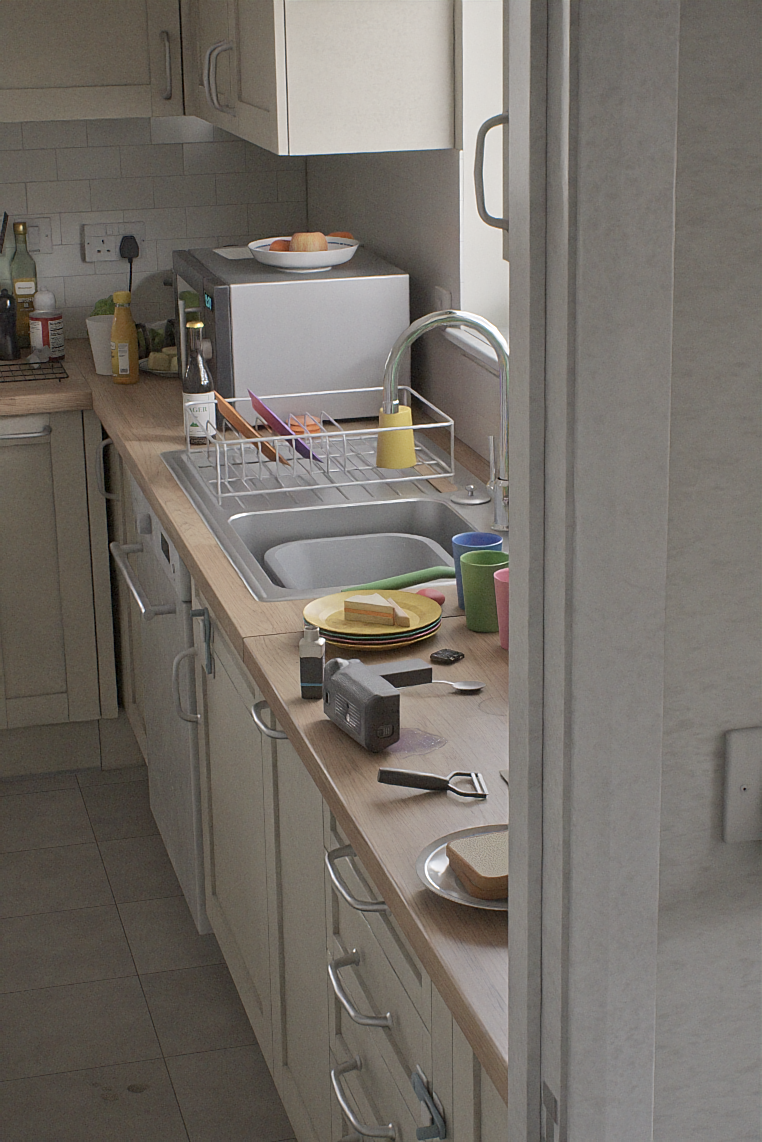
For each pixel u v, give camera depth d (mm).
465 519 3392
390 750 2446
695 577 1421
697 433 1391
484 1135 2033
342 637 2773
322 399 4031
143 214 4937
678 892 1490
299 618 2921
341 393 4038
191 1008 3702
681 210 1343
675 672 1438
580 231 1321
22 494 4474
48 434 4441
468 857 2074
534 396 1397
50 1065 3523
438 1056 2152
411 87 3757
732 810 1471
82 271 4938
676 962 1506
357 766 2401
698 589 1425
